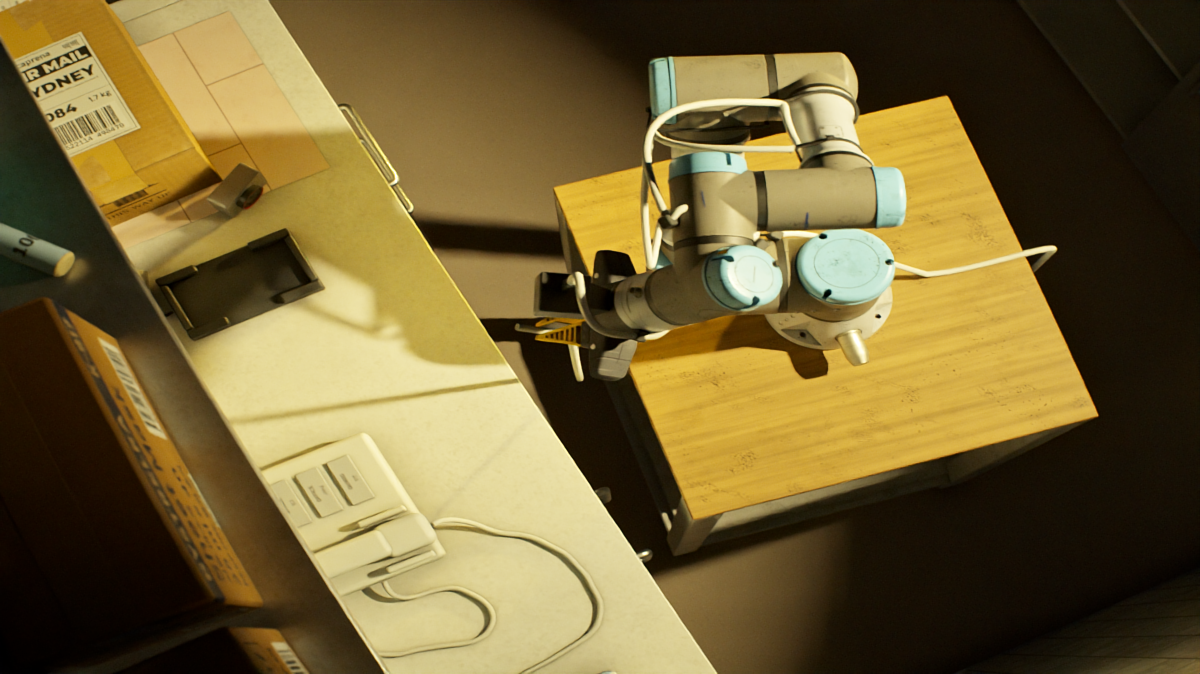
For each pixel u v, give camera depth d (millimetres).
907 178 2079
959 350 2037
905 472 2757
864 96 3037
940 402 2025
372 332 2044
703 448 2018
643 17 3070
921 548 2882
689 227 1581
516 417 2023
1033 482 2901
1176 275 2969
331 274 2059
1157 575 2867
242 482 1389
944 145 2087
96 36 1962
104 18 1967
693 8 3072
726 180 1587
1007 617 2857
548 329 1782
